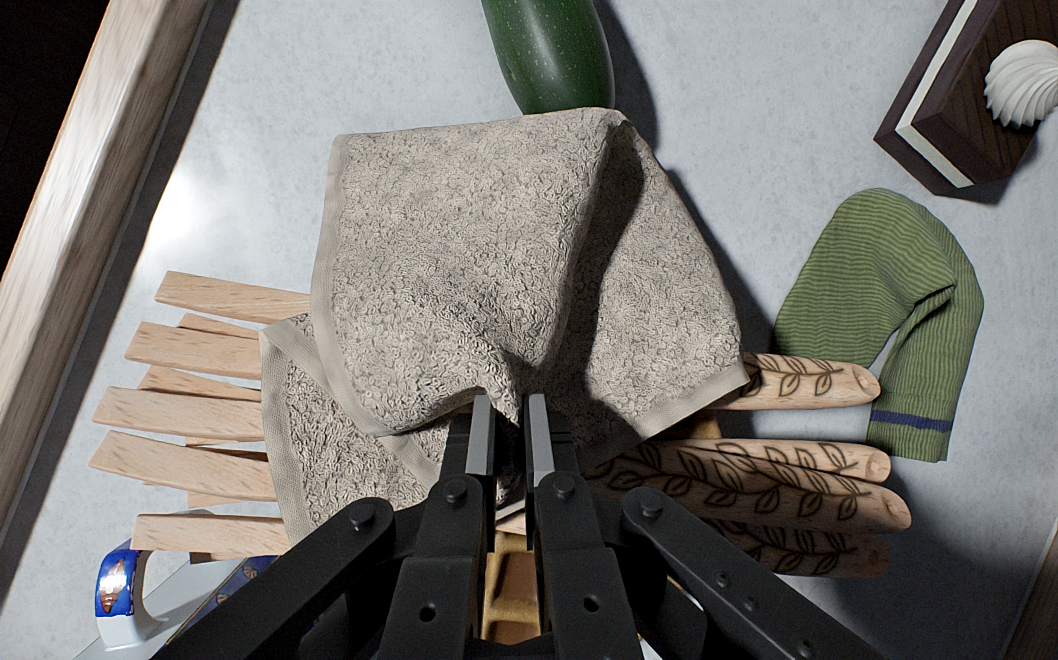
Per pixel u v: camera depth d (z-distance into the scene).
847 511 0.173
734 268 0.256
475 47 0.229
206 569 0.196
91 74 0.191
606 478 0.164
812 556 0.180
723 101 0.248
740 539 0.177
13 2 0.959
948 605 0.290
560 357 0.170
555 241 0.157
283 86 0.219
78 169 0.193
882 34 0.258
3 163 0.976
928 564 0.286
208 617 0.070
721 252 0.254
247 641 0.067
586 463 0.160
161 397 0.143
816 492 0.174
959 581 0.290
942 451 0.276
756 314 0.259
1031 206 0.278
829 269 0.258
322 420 0.149
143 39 0.193
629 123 0.194
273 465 0.143
